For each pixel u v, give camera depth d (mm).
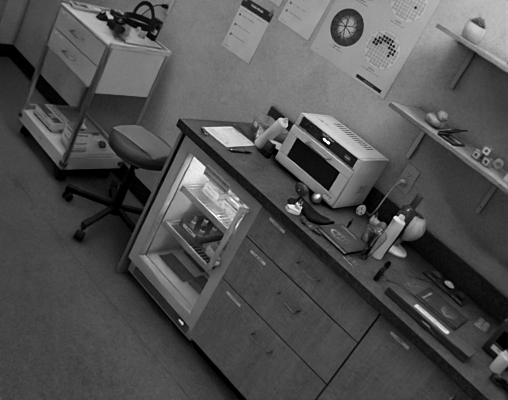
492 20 2387
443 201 2571
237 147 2680
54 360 2370
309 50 2926
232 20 3198
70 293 2742
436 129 2386
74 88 4043
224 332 2601
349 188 2558
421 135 2601
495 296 2434
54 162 3599
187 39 3397
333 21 2835
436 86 2557
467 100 2479
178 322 2849
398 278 2338
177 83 3461
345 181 2508
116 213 3304
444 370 1991
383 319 2149
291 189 2571
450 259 2546
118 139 3040
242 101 3188
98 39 3123
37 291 2647
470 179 2494
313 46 2910
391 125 2696
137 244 2935
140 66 3306
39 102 4145
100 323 2676
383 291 2192
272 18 3043
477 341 2204
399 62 2650
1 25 4324
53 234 3036
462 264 2515
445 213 2569
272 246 2423
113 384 2417
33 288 2650
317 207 2541
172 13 3458
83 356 2465
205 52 3322
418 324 2106
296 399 2395
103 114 3869
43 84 4260
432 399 2047
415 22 2590
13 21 4374
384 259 2423
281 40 3019
